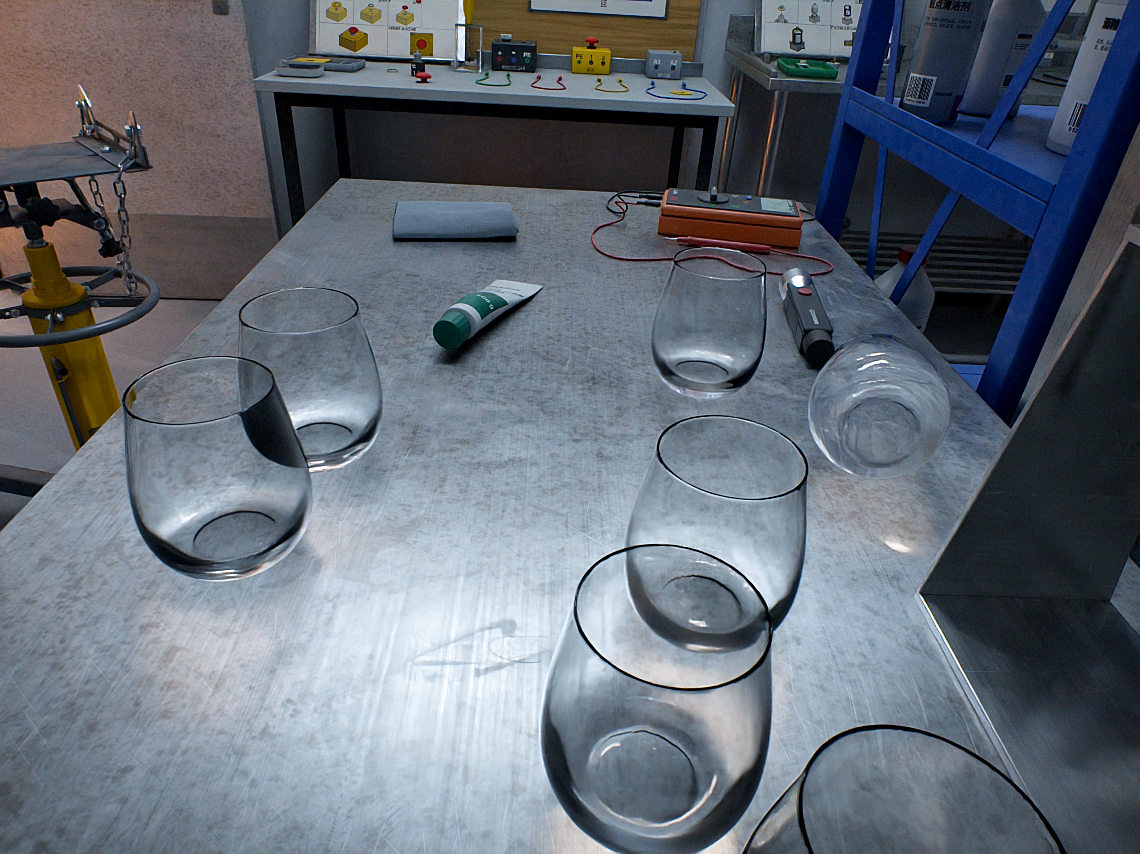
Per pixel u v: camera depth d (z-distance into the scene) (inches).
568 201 41.85
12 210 51.20
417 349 25.86
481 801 12.39
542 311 29.09
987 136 27.10
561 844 11.86
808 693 14.56
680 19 94.58
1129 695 14.62
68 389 56.20
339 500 18.76
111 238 54.97
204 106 90.51
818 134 104.21
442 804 12.31
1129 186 20.17
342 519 18.16
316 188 107.84
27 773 12.39
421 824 12.01
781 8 89.28
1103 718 14.13
